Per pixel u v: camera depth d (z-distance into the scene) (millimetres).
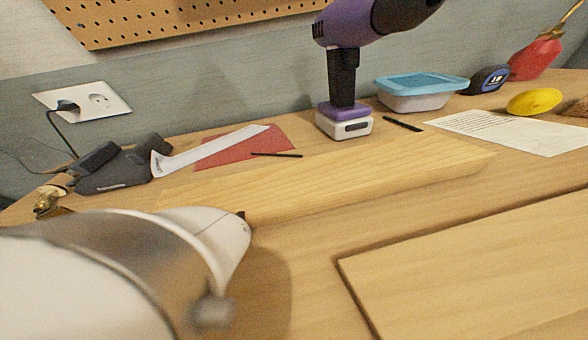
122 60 372
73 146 493
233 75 433
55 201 305
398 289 115
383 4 150
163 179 310
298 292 136
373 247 155
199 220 85
